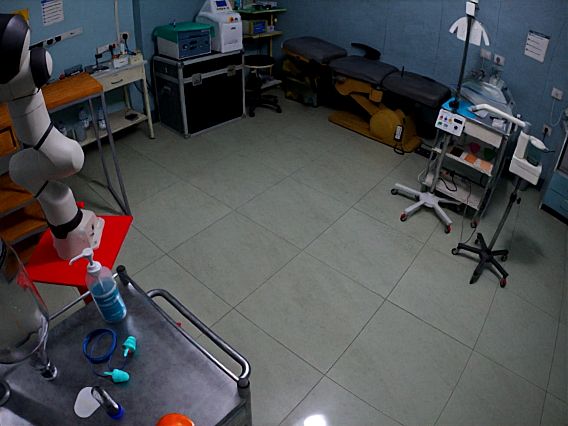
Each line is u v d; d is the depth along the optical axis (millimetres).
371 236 2332
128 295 854
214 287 1979
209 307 1869
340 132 3553
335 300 1919
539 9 2046
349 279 2038
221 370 708
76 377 659
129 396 643
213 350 1665
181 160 3059
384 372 1566
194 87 3127
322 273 2075
